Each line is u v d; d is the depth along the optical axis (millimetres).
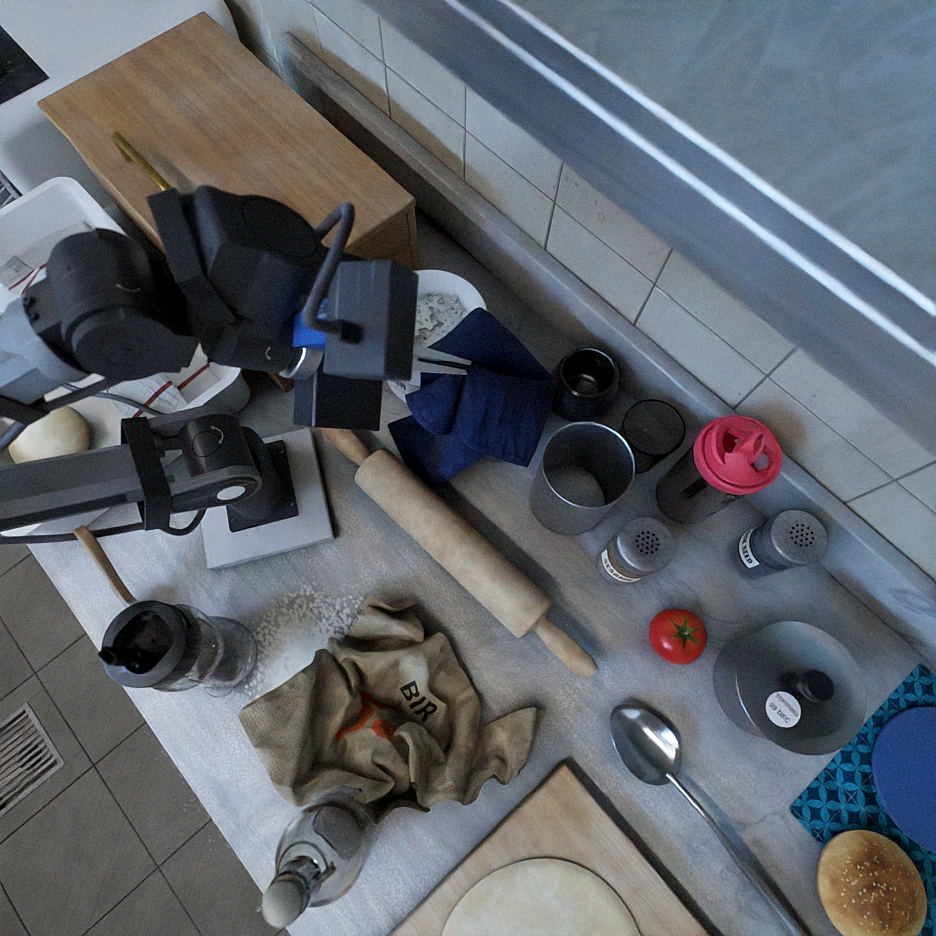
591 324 681
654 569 547
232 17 926
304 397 445
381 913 546
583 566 651
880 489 543
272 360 406
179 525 670
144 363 350
